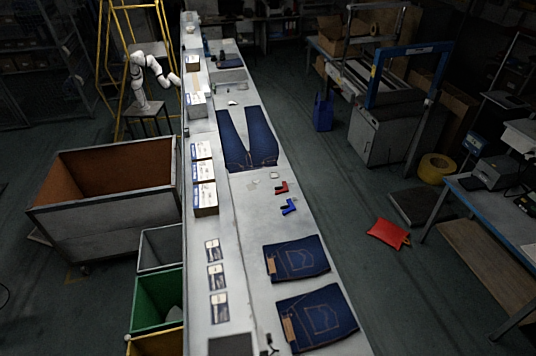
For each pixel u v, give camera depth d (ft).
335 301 5.222
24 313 7.933
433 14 12.352
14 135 14.472
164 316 7.583
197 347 3.418
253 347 3.407
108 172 9.430
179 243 7.965
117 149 8.987
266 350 3.478
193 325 3.602
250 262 5.940
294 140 13.719
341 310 5.095
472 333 7.355
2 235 9.905
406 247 9.263
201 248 4.431
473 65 18.833
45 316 7.863
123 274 8.744
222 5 20.121
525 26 15.479
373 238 9.540
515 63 15.508
